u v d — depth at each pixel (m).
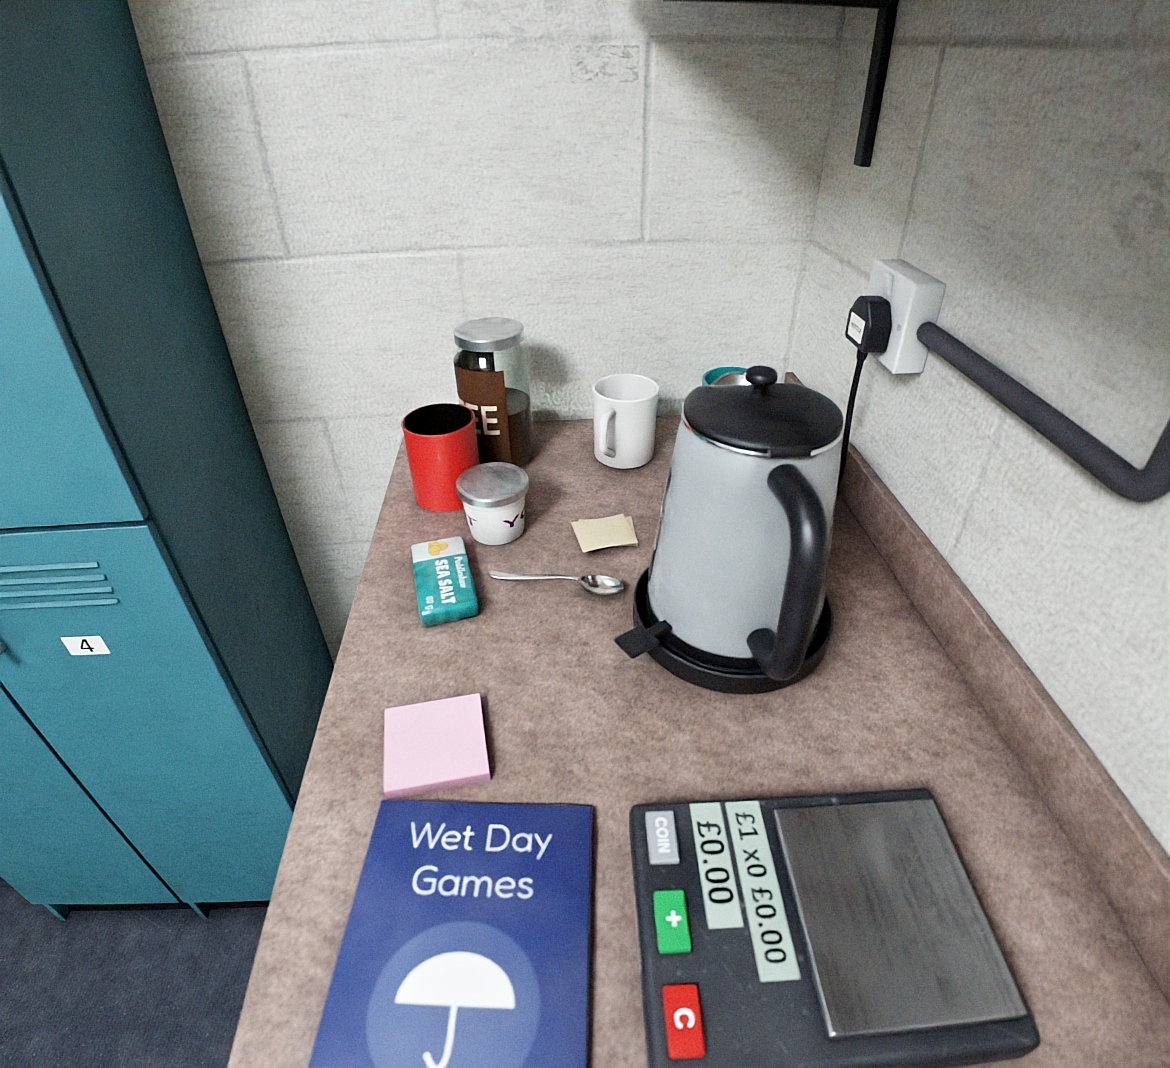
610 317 0.889
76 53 0.558
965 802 0.459
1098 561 0.419
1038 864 0.418
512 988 0.362
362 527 1.057
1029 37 0.435
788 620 0.436
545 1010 0.353
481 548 0.709
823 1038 0.321
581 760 0.496
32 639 0.748
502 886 0.411
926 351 0.602
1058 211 0.430
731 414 0.470
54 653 0.763
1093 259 0.404
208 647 0.779
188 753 0.890
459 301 0.860
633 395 0.854
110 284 0.615
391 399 0.933
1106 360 0.402
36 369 0.562
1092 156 0.395
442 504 0.757
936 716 0.521
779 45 0.715
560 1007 0.354
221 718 0.852
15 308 0.529
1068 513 0.444
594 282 0.860
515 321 0.781
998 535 0.521
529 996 0.359
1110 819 0.393
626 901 0.411
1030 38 0.434
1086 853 0.413
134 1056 1.023
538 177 0.780
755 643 0.508
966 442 0.556
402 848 0.431
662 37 0.704
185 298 0.757
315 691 1.121
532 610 0.630
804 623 0.433
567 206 0.802
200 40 0.666
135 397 0.653
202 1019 1.076
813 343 0.866
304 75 0.697
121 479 0.634
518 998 0.358
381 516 0.759
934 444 0.605
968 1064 0.321
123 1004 1.088
